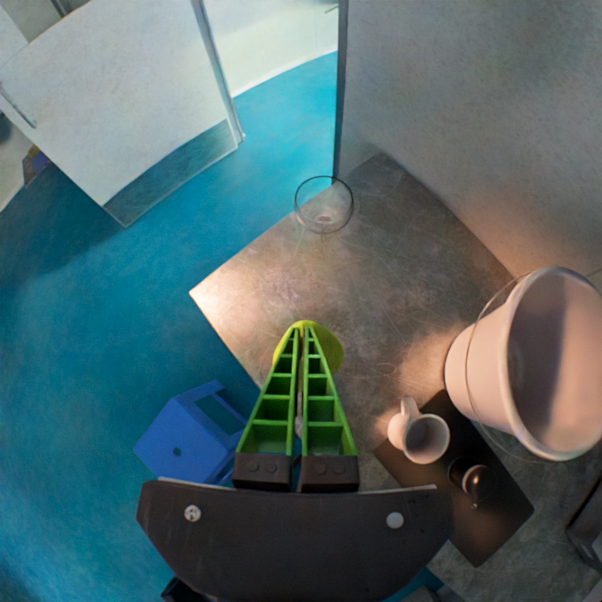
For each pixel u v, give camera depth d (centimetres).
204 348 139.0
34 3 83.0
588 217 36.0
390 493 8.5
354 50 54.4
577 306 37.3
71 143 96.5
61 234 168.6
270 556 6.7
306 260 67.1
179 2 74.7
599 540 30.0
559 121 30.3
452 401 55.8
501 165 47.5
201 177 169.1
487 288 62.3
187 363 137.4
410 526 7.3
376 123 69.7
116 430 129.2
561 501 44.7
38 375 140.1
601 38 14.6
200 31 95.6
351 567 6.3
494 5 23.9
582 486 44.6
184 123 132.3
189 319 143.7
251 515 7.9
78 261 160.1
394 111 61.3
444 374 57.8
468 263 64.4
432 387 57.3
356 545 7.0
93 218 168.9
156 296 148.6
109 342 143.1
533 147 38.2
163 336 142.1
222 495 8.4
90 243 163.1
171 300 147.3
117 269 155.5
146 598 98.1
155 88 104.6
